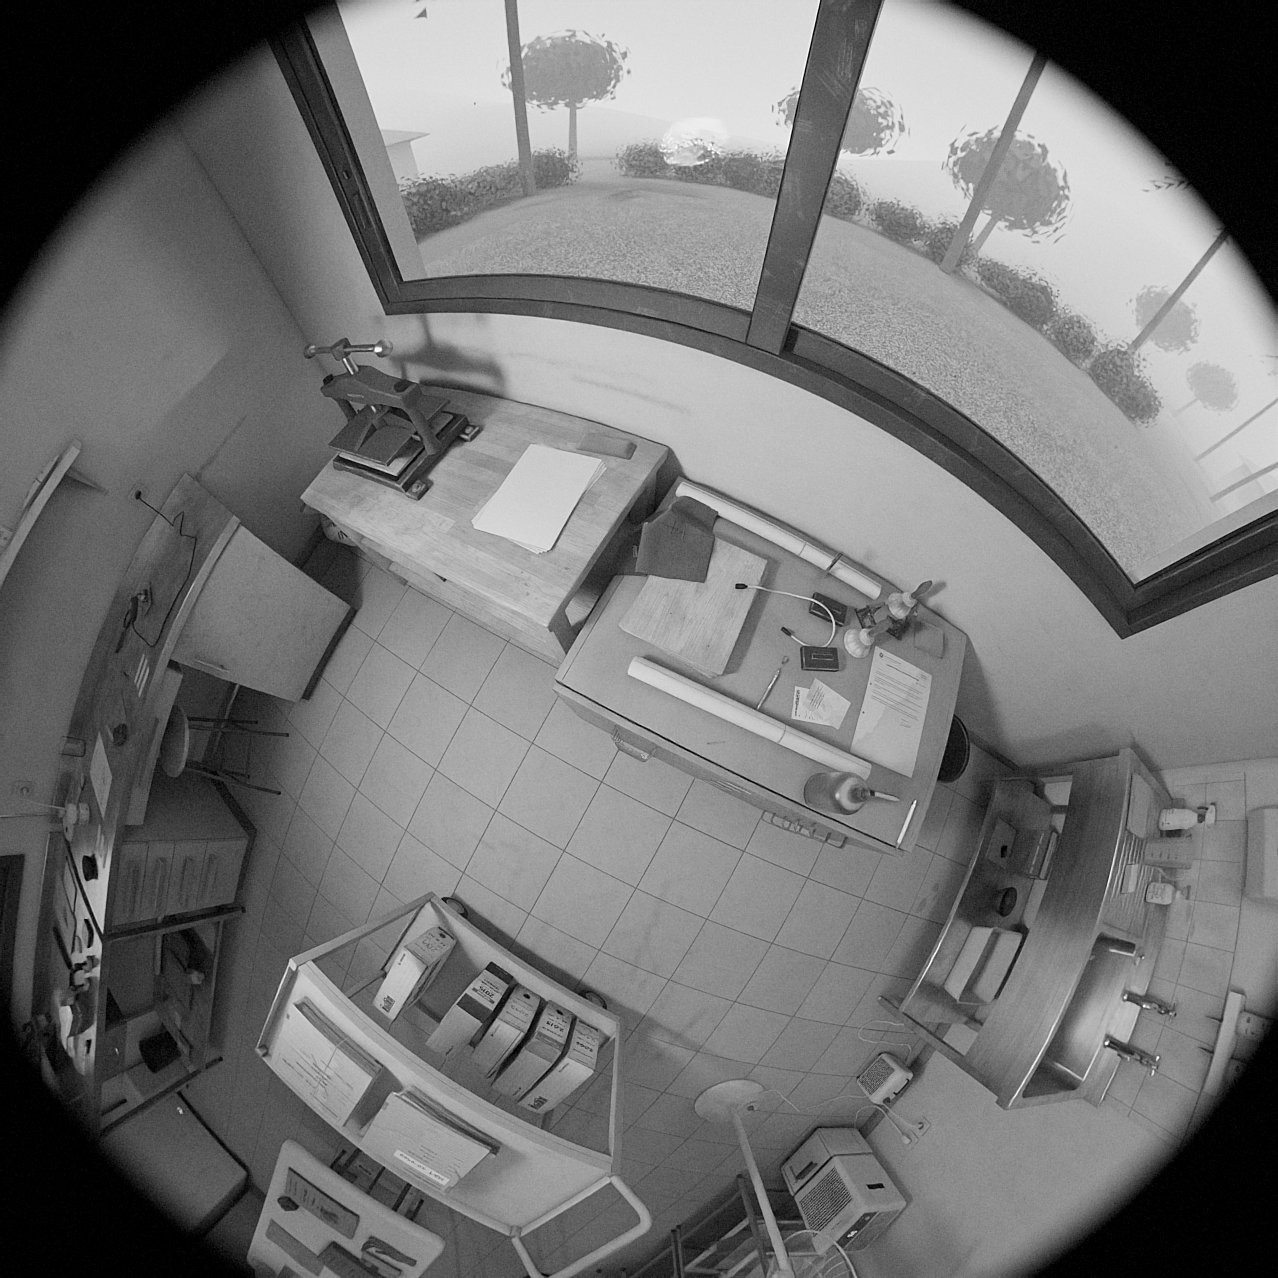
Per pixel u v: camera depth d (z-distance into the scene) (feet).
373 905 4.133
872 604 3.212
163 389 1.596
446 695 4.989
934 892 4.241
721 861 4.478
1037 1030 1.303
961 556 2.510
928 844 4.458
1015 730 3.889
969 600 2.827
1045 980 1.612
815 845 4.517
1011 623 2.656
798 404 2.255
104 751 1.674
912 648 3.106
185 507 2.571
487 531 2.946
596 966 4.071
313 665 4.582
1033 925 2.203
